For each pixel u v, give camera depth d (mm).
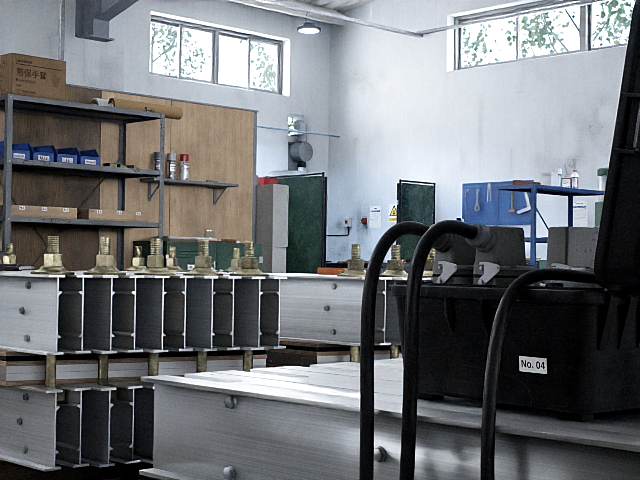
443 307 1722
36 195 7691
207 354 3945
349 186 16168
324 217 13567
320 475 1790
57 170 7796
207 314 3783
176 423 2061
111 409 3751
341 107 16324
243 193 8983
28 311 3651
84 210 7513
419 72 15274
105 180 8079
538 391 1588
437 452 1620
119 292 3717
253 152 9079
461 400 1788
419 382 1774
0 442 3759
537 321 1581
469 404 1738
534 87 13926
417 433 1648
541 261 13221
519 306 1605
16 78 7138
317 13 13883
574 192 10650
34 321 3623
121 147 8170
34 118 7684
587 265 1972
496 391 1514
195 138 8650
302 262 13774
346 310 4185
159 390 2100
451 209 14816
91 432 3669
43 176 7729
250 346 3874
